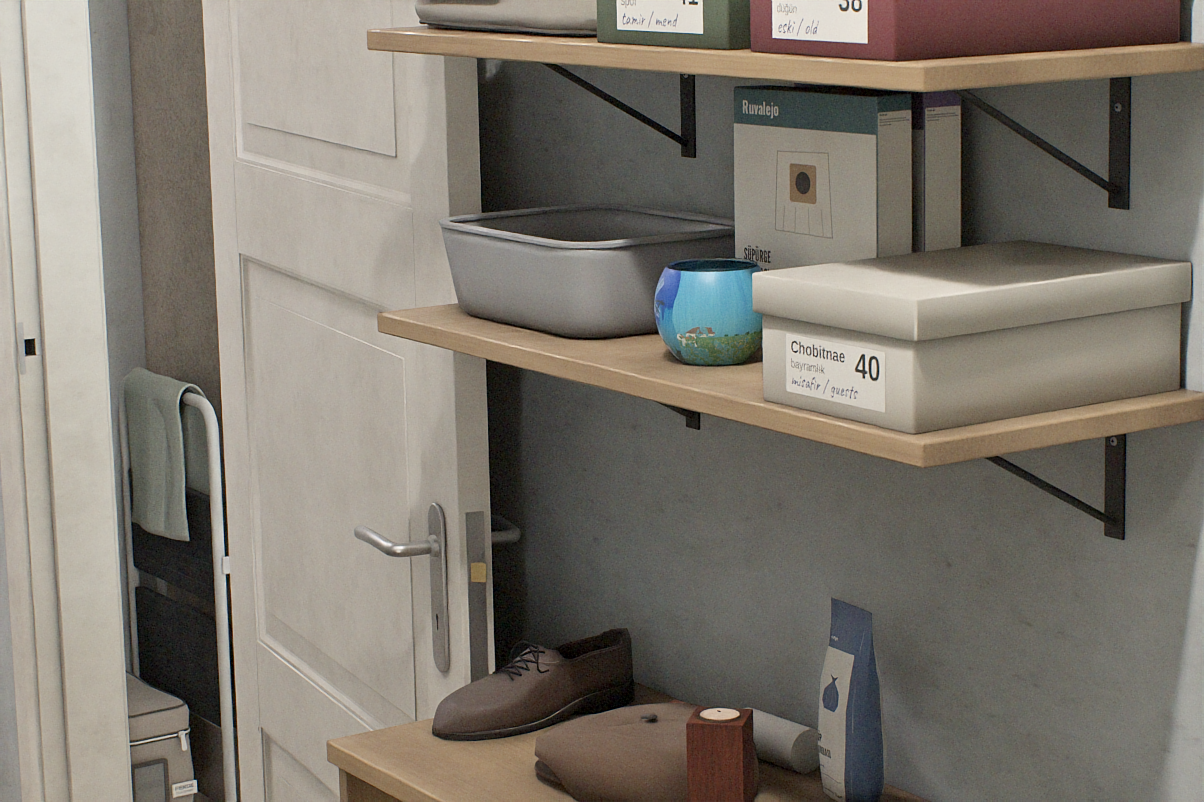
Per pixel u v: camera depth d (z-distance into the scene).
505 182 3.307
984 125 2.572
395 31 2.822
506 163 3.300
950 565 2.691
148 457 5.215
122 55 5.399
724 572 3.019
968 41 2.202
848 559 2.828
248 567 3.881
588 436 3.219
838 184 2.528
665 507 3.101
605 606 3.233
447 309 2.935
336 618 3.546
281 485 3.710
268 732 3.871
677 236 2.721
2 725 5.019
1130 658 2.493
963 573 2.676
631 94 3.058
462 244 2.847
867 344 2.252
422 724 3.017
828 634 2.872
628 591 3.187
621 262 2.694
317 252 3.462
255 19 3.614
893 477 2.750
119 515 5.538
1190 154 2.355
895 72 2.159
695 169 2.972
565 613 3.311
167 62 5.248
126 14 5.391
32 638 4.824
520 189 3.280
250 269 3.768
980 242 2.596
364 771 2.900
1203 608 2.408
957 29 2.194
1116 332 2.331
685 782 2.686
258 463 3.823
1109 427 2.299
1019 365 2.272
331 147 3.393
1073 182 2.480
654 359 2.598
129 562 5.422
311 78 3.427
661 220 2.934
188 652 5.240
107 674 4.891
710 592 3.046
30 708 4.854
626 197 3.091
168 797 5.130
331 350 3.459
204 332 5.255
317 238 3.457
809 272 2.353
